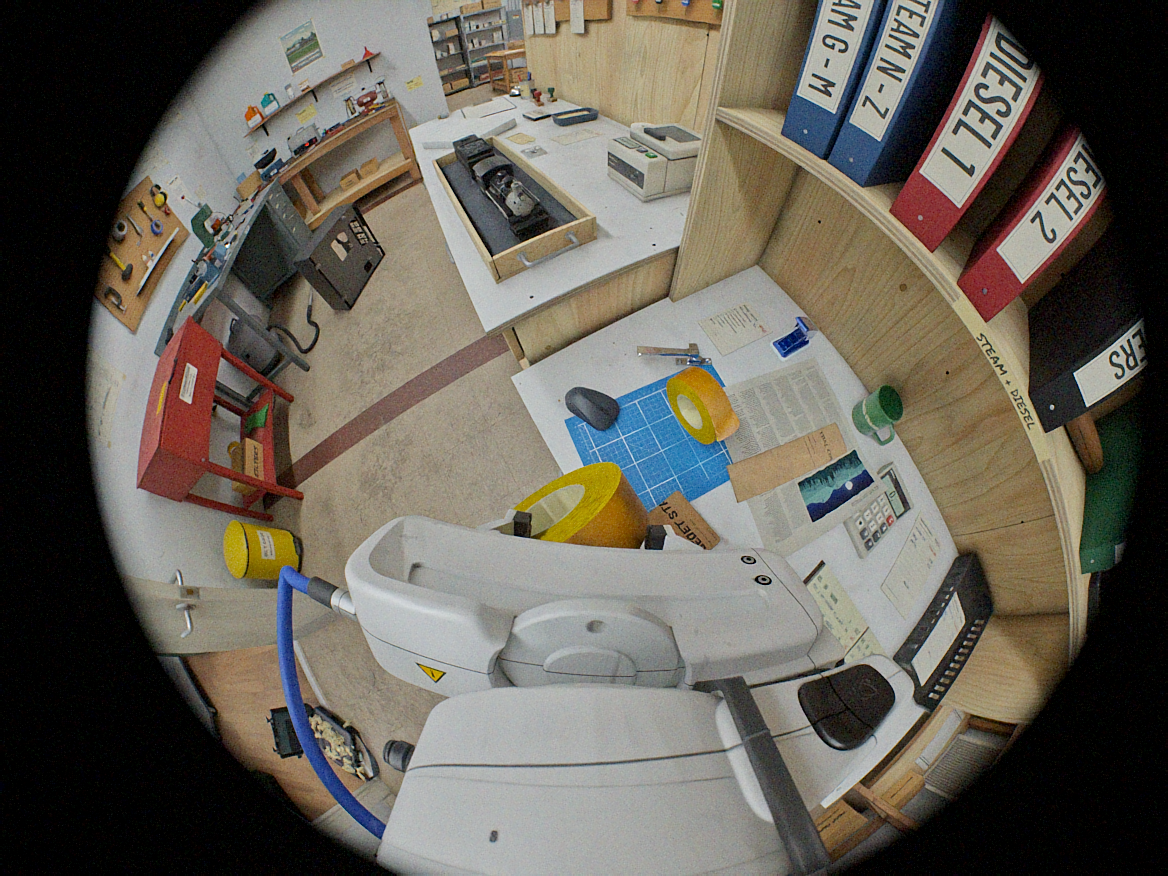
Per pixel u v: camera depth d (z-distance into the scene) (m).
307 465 1.205
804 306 0.685
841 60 0.139
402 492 1.203
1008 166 0.126
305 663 0.718
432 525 0.129
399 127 1.789
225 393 0.988
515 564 0.117
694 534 0.481
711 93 0.283
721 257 0.628
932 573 0.415
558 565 0.122
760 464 0.533
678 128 0.570
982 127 0.073
